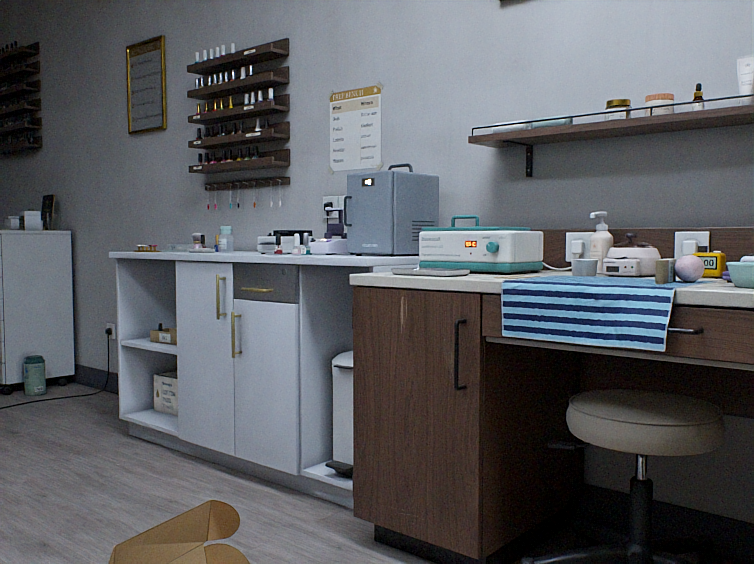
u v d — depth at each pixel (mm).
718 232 1816
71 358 4167
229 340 2532
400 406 1853
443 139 2446
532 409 1895
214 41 3236
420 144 2511
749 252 1772
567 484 2075
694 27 1906
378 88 2621
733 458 1893
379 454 1909
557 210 2184
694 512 1958
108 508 2273
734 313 1323
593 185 2106
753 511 1868
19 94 4446
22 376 3959
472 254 1951
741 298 1312
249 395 2474
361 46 2667
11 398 3835
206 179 3324
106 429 3209
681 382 1921
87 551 1963
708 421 1531
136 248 3743
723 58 1863
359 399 1947
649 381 1977
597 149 2093
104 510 2257
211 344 2602
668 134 1961
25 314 3958
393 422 1871
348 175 2308
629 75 2023
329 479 2264
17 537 2057
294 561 1898
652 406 1623
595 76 2087
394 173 2208
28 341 3976
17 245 3910
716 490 1924
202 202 3352
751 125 1828
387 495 1897
